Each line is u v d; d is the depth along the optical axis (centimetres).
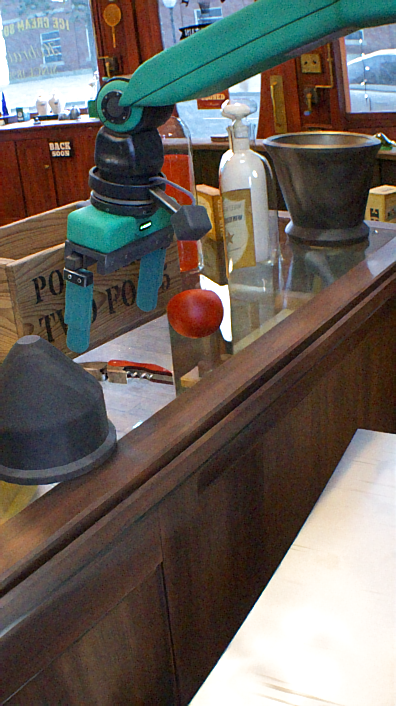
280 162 109.5
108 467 62.2
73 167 524.3
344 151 102.2
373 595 66.6
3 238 90.9
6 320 78.5
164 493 63.6
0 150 559.6
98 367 77.1
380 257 105.3
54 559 54.1
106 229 61.7
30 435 59.4
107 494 58.9
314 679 58.5
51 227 96.0
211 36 50.0
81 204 67.3
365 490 81.9
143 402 308.0
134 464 62.2
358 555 72.2
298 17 45.5
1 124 575.6
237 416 71.1
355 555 72.2
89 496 58.7
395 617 63.4
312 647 62.0
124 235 63.8
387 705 54.3
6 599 50.6
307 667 59.9
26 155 545.6
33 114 592.3
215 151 212.2
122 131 59.7
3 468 61.9
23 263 74.7
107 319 85.5
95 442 62.4
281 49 47.7
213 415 69.0
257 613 67.0
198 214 59.9
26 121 579.1
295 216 114.2
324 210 109.8
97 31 419.4
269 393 75.5
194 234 60.4
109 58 421.1
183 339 253.8
